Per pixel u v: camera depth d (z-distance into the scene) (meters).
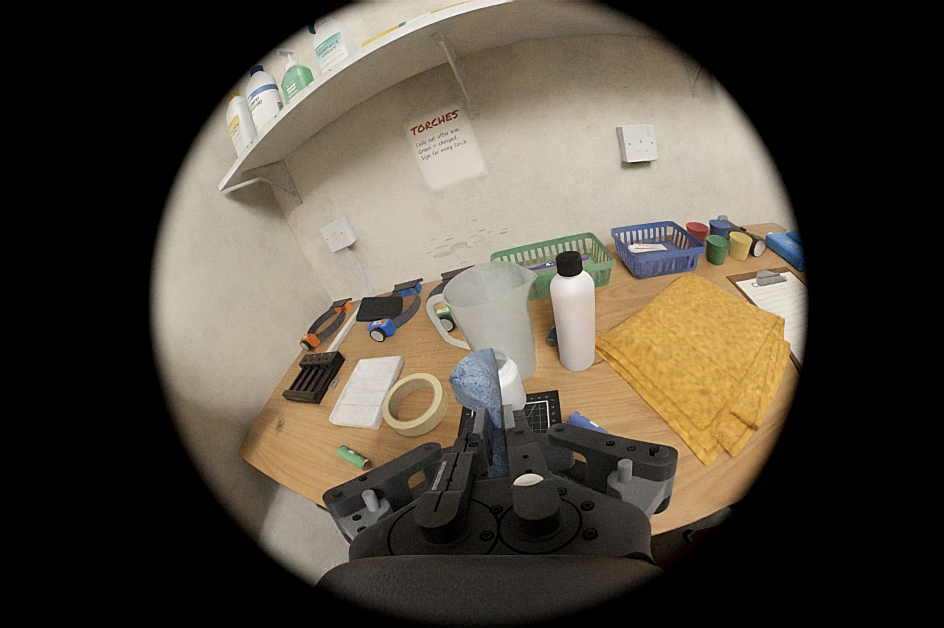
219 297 0.393
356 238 0.653
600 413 0.256
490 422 0.141
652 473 0.053
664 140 0.395
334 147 0.492
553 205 0.548
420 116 0.447
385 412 0.325
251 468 0.354
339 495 0.062
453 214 0.590
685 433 0.185
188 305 0.303
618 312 0.378
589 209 0.540
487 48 0.332
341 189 0.565
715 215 0.466
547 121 0.431
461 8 0.179
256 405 0.440
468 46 0.308
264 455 0.315
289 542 0.330
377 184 0.554
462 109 0.433
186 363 0.277
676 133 0.375
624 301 0.393
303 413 0.396
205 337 0.341
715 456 0.146
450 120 0.450
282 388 0.488
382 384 0.403
